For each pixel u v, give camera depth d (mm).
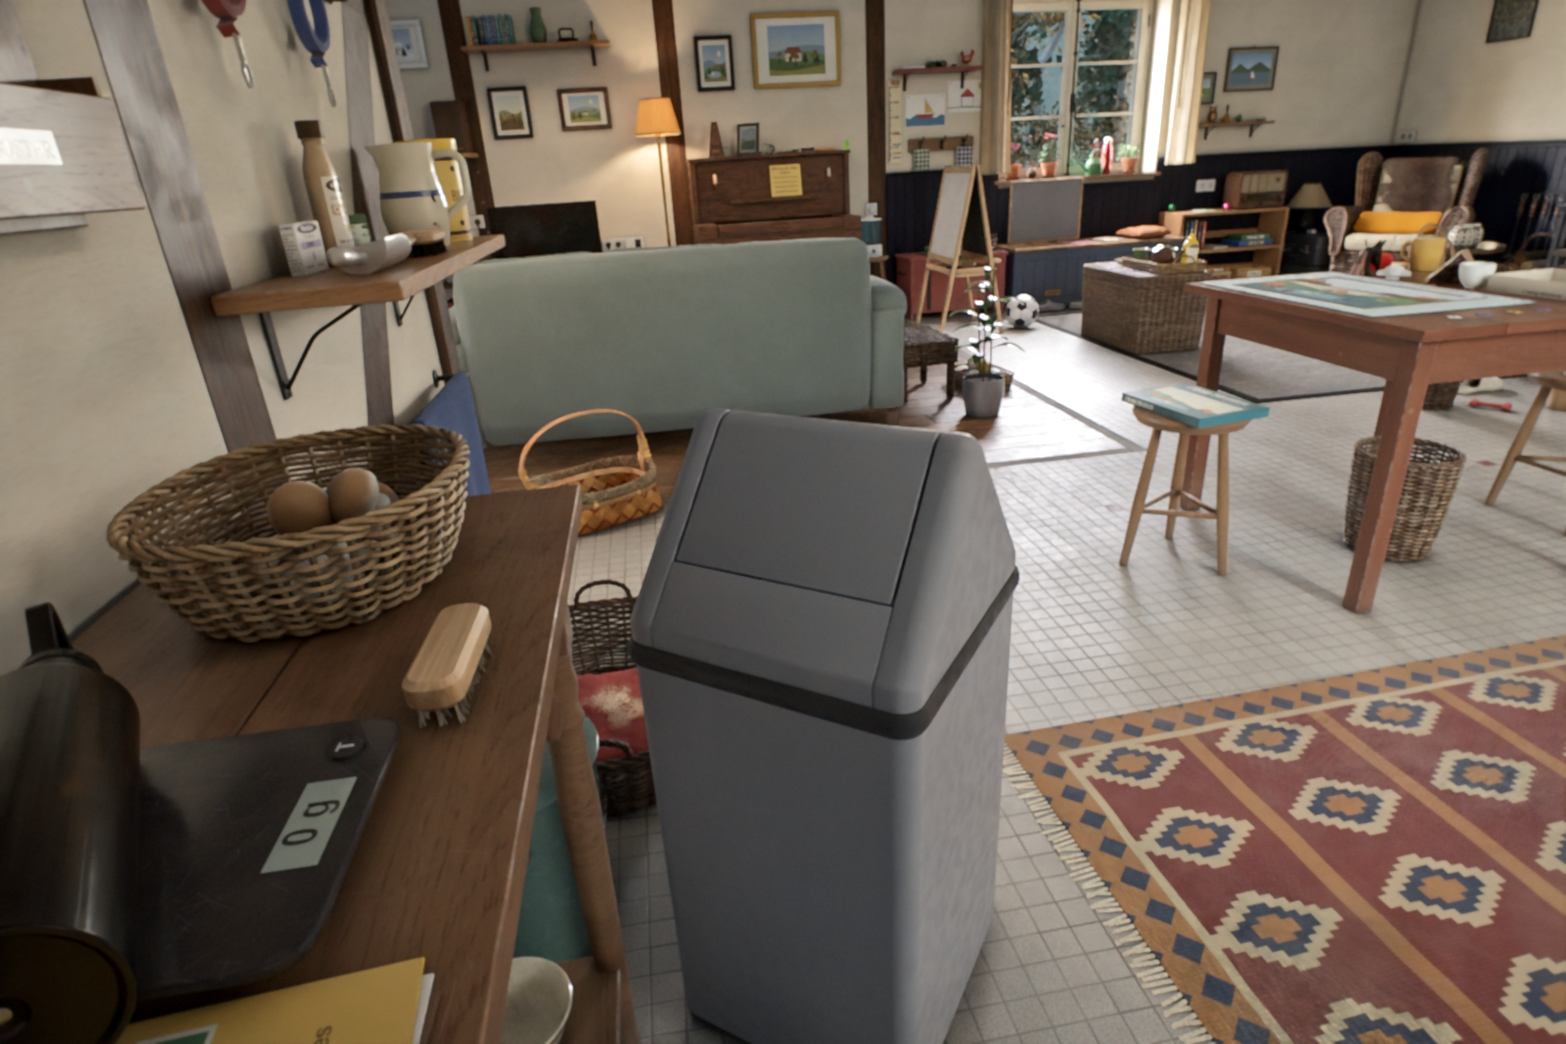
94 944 271
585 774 927
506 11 5463
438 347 1815
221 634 586
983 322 3642
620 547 2732
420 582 636
